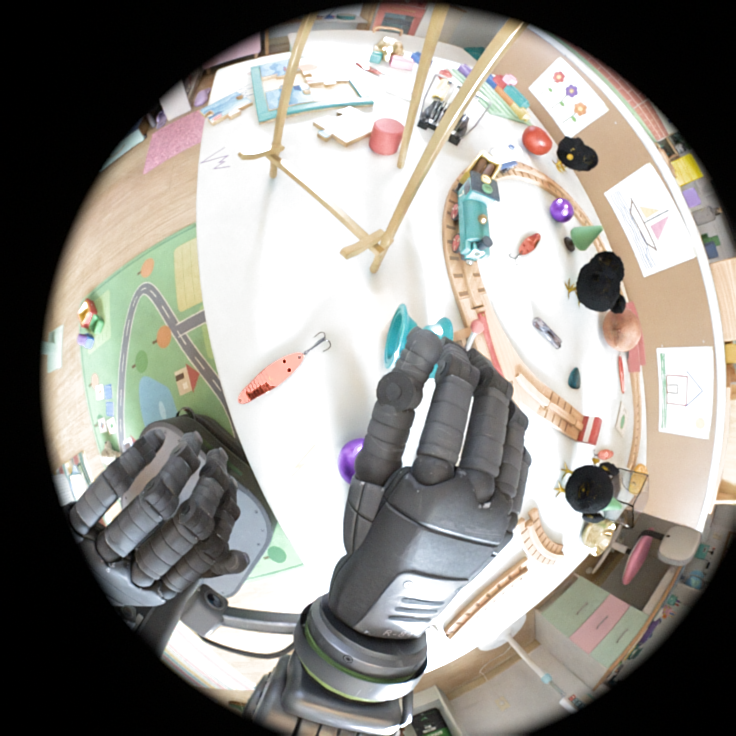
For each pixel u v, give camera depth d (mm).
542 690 651
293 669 55
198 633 52
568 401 311
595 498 217
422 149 254
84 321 402
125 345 528
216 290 187
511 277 284
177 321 609
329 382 219
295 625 73
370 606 65
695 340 269
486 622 272
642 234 310
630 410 385
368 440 87
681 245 234
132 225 502
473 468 79
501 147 223
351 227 188
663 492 384
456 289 249
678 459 341
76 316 405
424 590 67
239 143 182
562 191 323
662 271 301
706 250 241
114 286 493
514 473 88
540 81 278
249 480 505
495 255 278
